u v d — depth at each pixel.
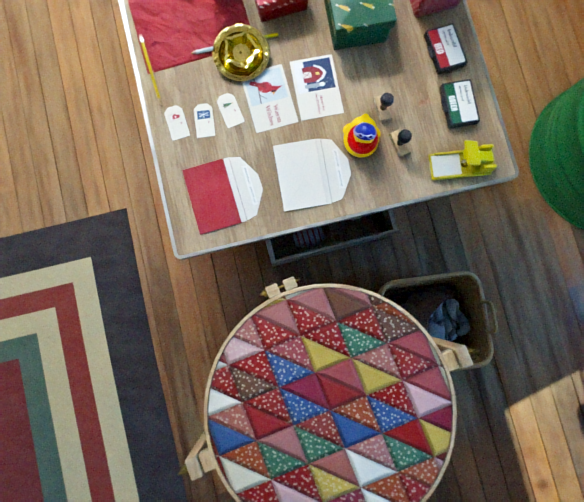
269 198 1.022
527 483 1.652
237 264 1.747
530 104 1.815
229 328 1.719
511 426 1.675
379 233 1.589
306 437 0.897
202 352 1.709
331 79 1.052
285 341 0.918
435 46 1.041
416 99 1.047
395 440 0.896
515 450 1.666
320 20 1.070
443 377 0.909
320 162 1.030
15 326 1.718
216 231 1.014
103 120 1.814
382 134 1.038
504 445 1.668
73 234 1.757
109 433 1.672
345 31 0.984
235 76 1.042
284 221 1.016
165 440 1.669
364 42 1.049
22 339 1.712
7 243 1.754
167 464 1.659
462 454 1.665
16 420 1.679
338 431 0.898
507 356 1.704
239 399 0.905
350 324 0.921
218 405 0.904
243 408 0.903
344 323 0.922
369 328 0.920
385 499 0.883
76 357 1.704
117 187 1.782
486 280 1.736
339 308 0.925
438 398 0.904
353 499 0.883
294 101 1.048
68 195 1.780
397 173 1.027
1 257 1.747
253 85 1.051
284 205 1.016
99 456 1.663
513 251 1.749
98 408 1.682
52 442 1.669
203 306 1.729
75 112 1.818
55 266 1.743
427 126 1.040
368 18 0.975
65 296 1.730
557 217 1.763
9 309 1.725
